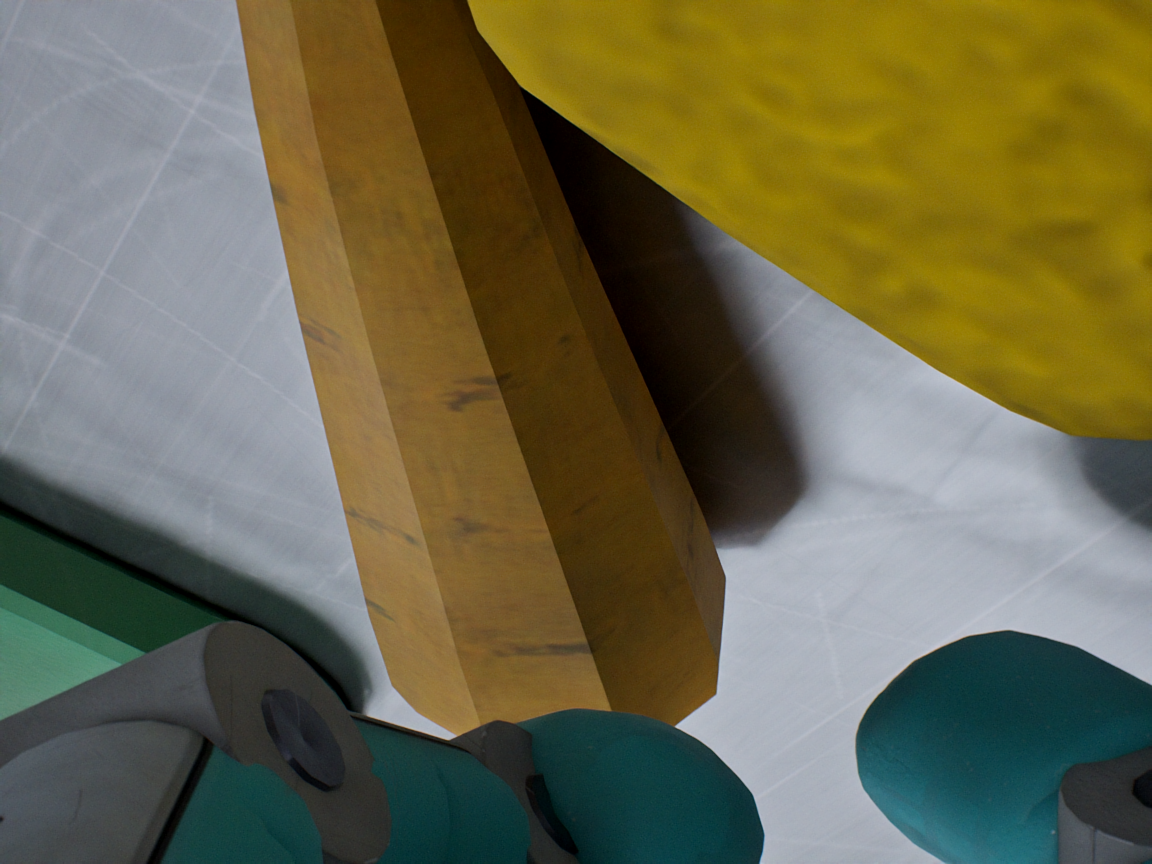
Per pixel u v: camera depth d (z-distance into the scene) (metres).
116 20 0.278
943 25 0.187
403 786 0.222
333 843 0.205
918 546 0.303
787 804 0.362
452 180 0.251
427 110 0.246
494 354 0.263
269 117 0.251
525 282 0.262
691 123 0.204
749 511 0.309
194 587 0.372
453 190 0.252
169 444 0.343
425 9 0.242
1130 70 0.184
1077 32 0.183
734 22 0.194
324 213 0.255
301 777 0.207
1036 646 0.280
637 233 0.276
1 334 0.336
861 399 0.285
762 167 0.205
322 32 0.241
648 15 0.196
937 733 0.274
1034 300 0.206
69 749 0.199
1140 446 0.275
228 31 0.273
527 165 0.258
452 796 0.229
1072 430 0.219
